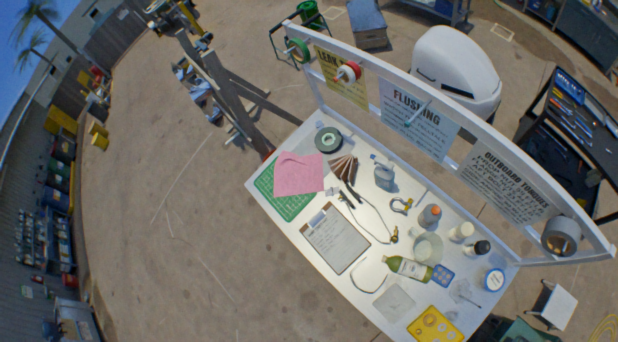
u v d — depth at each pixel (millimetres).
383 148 1169
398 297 930
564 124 983
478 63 1532
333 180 1238
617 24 993
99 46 4929
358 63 687
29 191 2162
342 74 668
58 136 3746
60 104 4481
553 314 967
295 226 1186
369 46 2569
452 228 948
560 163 1466
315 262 1093
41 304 1144
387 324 902
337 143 1273
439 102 567
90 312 1979
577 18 1573
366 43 2525
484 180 646
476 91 1575
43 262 1790
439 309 873
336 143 1274
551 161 1503
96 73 4929
